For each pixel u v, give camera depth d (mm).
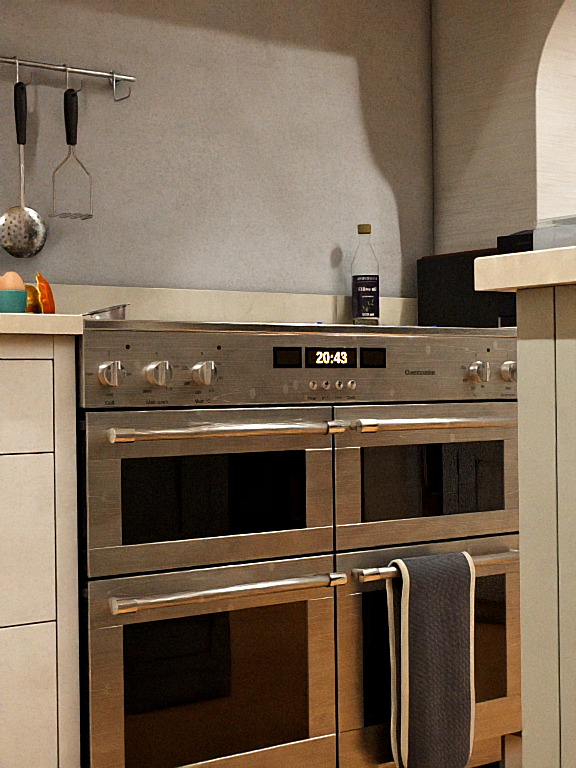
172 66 2907
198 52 2948
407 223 3321
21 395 2033
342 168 3195
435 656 2420
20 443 2032
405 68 3320
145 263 2863
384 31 3279
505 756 2735
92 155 2787
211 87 2969
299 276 3115
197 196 2944
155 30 2882
